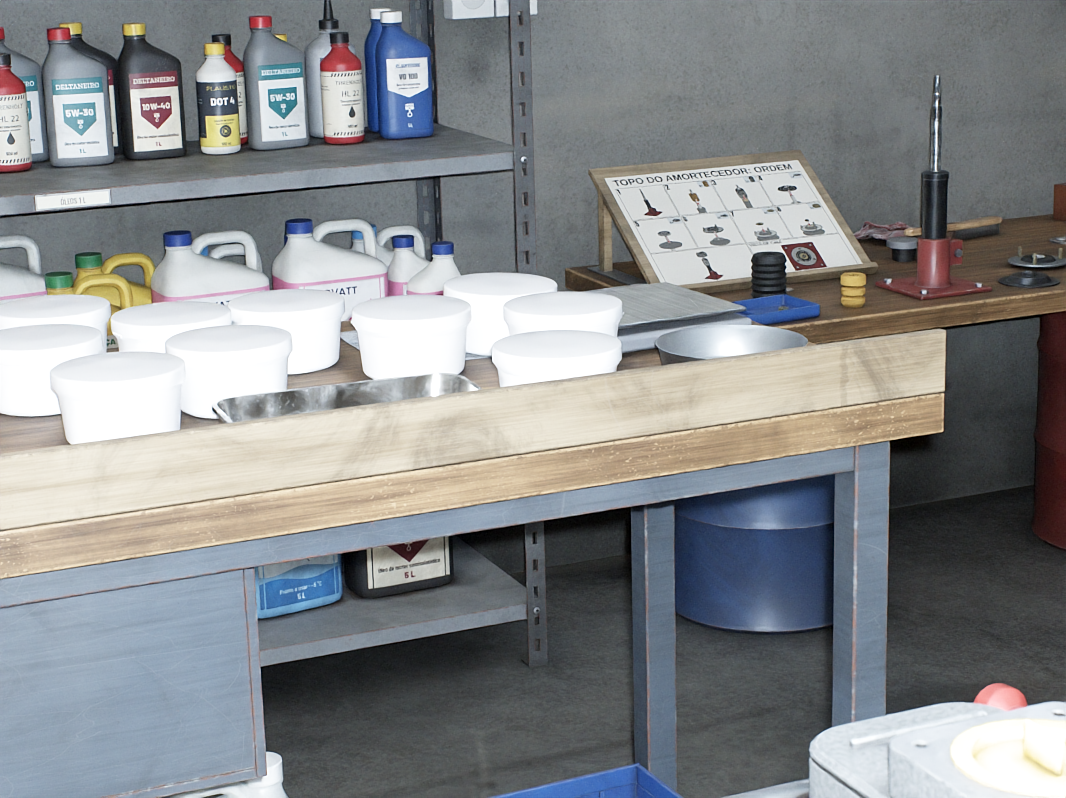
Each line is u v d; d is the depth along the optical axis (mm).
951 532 4439
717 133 4230
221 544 1794
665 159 4196
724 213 3995
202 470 1725
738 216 3997
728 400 1912
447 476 1816
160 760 1862
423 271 3648
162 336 2072
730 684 3670
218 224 3858
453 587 3835
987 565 4232
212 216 3851
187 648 1848
